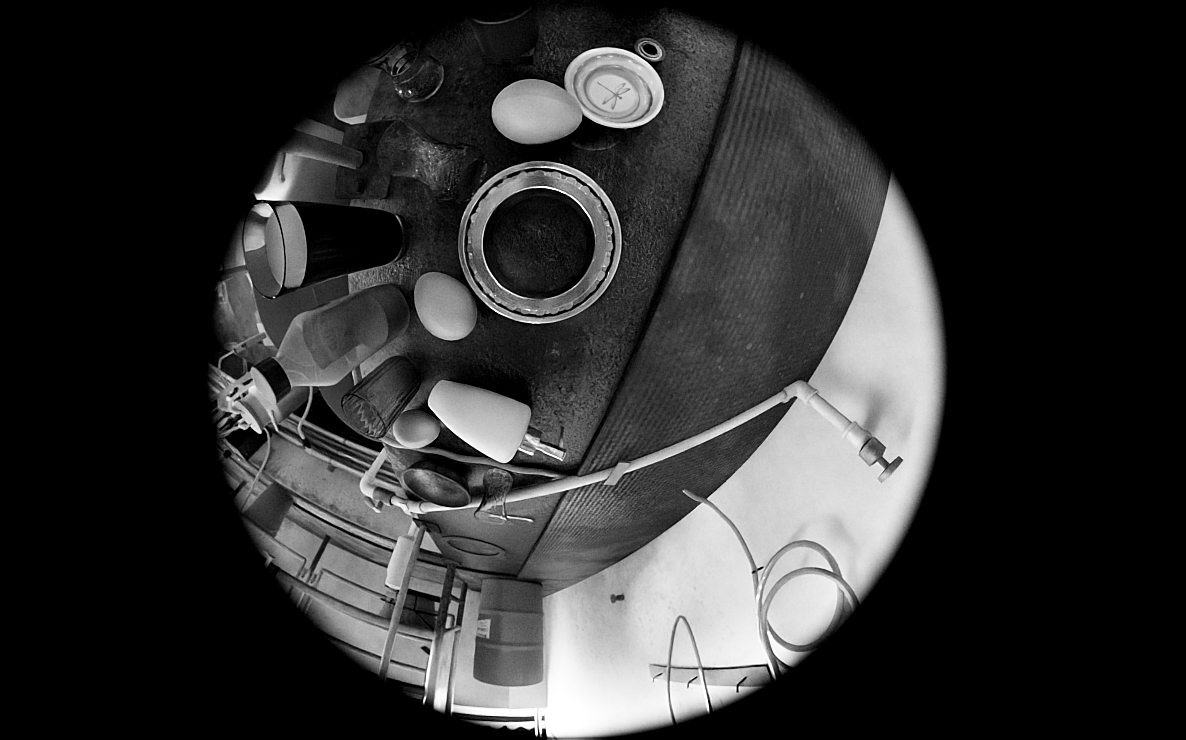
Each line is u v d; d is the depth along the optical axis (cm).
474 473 38.4
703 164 16.7
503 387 28.9
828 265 20.4
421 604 61.9
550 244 20.8
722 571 36.8
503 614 74.7
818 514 23.0
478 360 26.7
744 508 39.8
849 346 24.9
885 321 17.8
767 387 31.0
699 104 12.9
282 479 58.1
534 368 27.8
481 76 10.7
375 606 93.8
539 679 50.0
